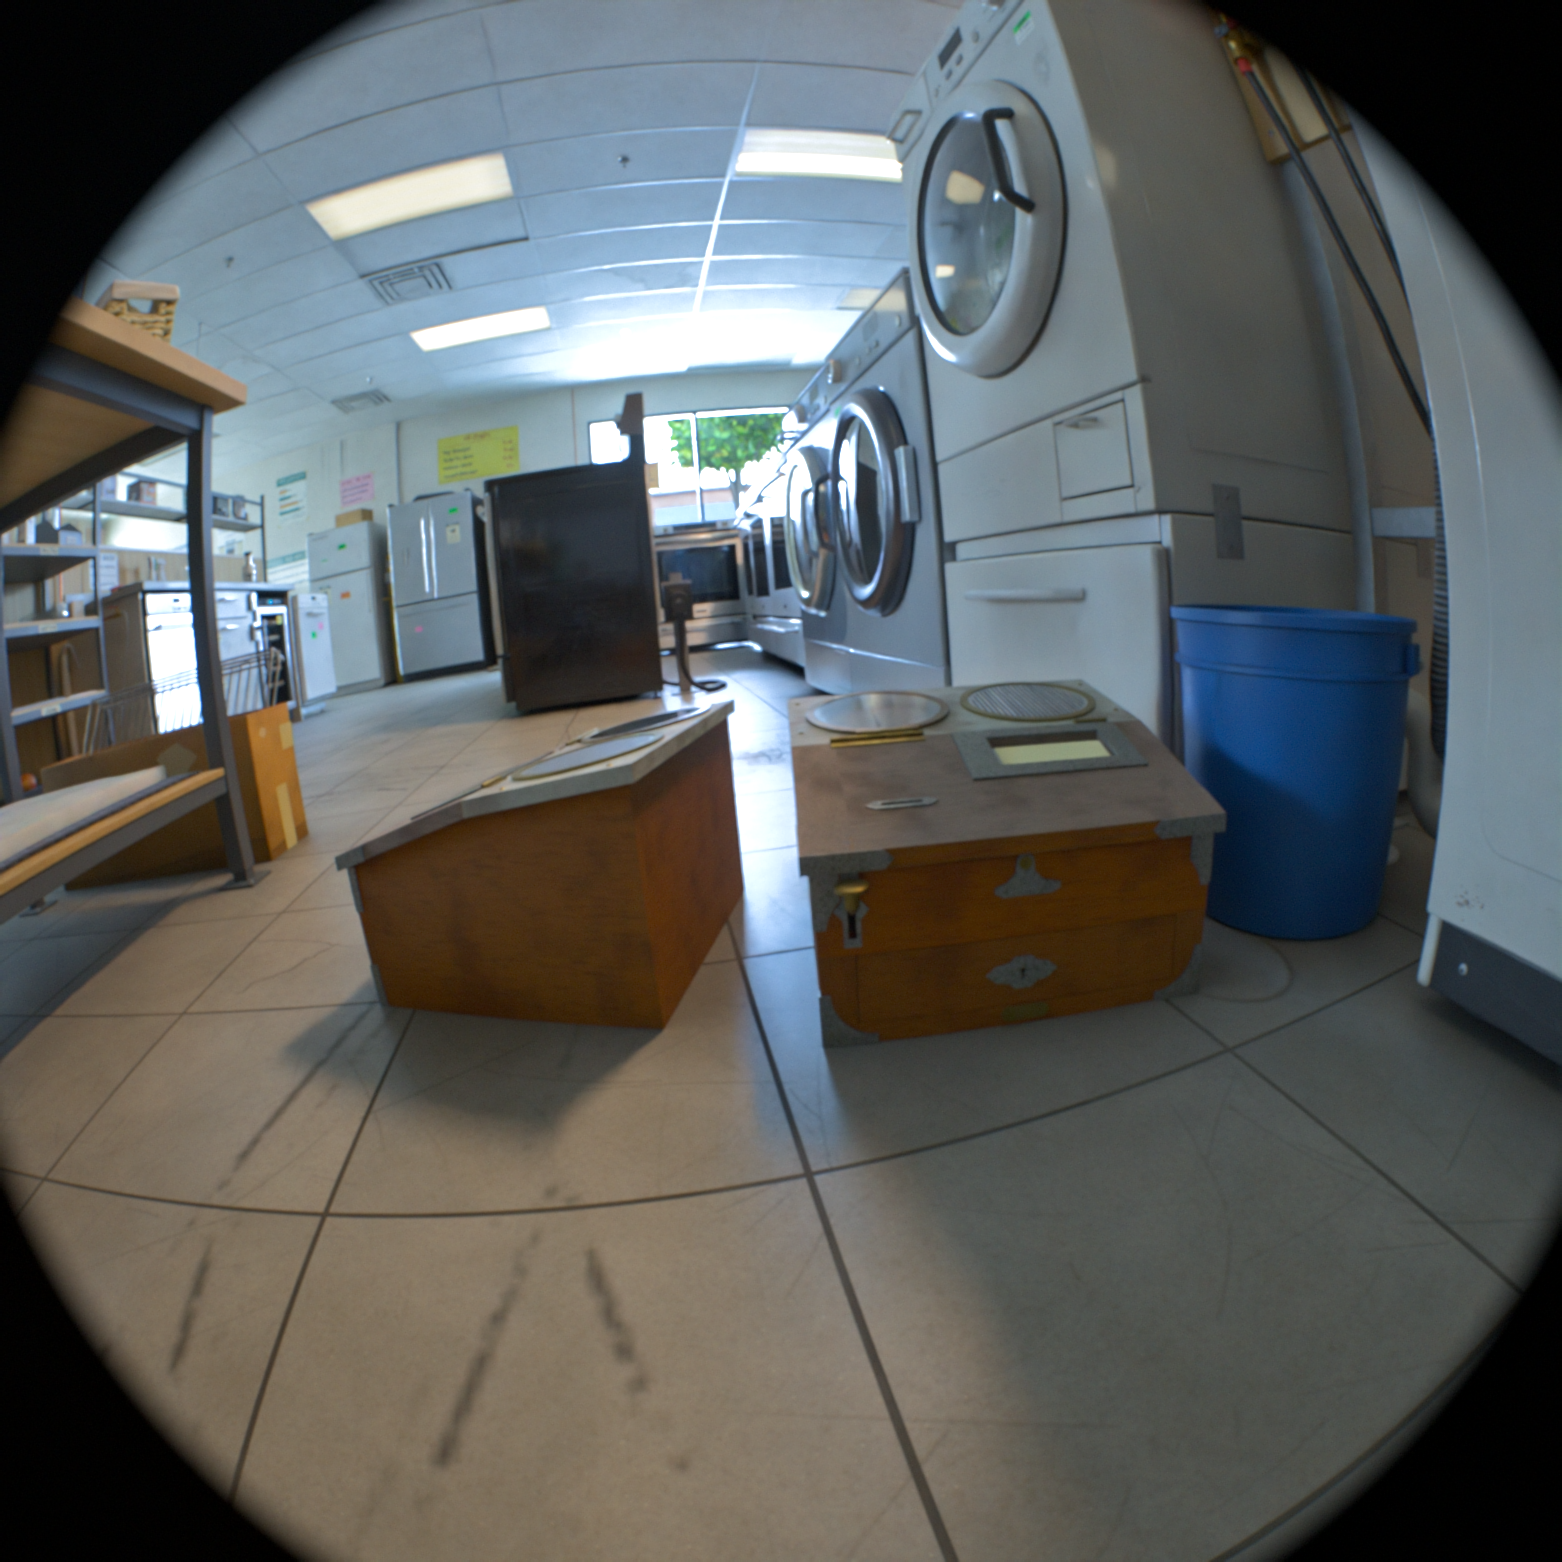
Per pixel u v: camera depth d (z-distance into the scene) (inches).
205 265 106.82
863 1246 15.45
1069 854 22.46
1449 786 17.29
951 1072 21.69
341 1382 10.83
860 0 76.40
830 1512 9.02
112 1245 12.43
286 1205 15.98
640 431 109.96
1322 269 28.40
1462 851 16.89
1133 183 27.61
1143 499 32.20
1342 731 22.84
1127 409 31.63
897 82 102.58
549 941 25.44
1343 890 24.45
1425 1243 10.75
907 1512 8.85
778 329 258.29
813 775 25.96
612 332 239.23
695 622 225.25
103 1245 12.28
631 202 146.66
